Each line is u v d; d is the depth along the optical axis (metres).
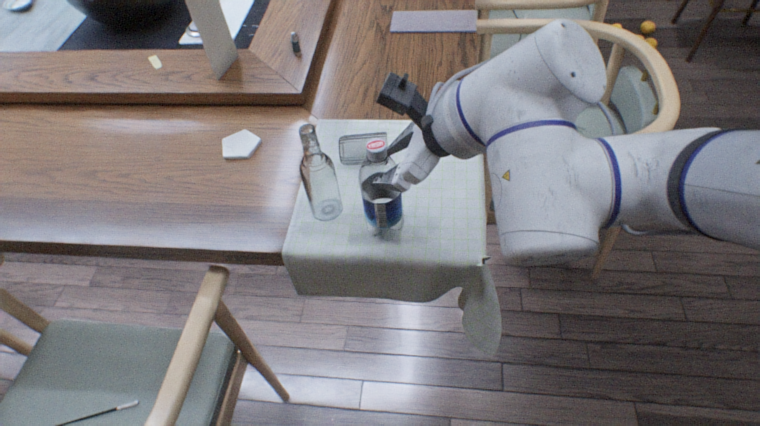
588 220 0.487
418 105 0.639
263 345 1.610
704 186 0.400
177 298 1.746
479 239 0.892
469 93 0.569
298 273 0.949
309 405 1.477
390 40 1.323
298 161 1.059
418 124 0.657
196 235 0.952
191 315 0.940
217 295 0.972
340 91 1.201
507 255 0.511
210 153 1.096
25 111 1.248
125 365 1.124
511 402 1.437
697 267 1.666
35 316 1.190
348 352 1.571
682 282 1.635
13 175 1.100
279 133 1.121
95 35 1.511
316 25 1.316
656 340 1.519
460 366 1.515
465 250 0.879
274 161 1.065
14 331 1.713
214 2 1.120
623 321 1.566
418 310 1.645
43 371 1.130
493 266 1.729
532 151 0.500
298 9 1.376
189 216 0.984
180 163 1.083
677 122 2.107
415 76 1.215
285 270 1.786
